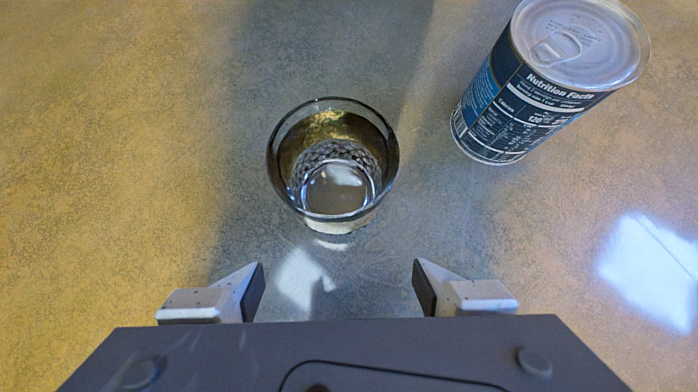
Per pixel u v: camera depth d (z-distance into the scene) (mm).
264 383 53
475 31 320
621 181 262
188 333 64
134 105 301
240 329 65
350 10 335
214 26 332
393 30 324
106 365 57
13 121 299
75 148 287
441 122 286
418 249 248
